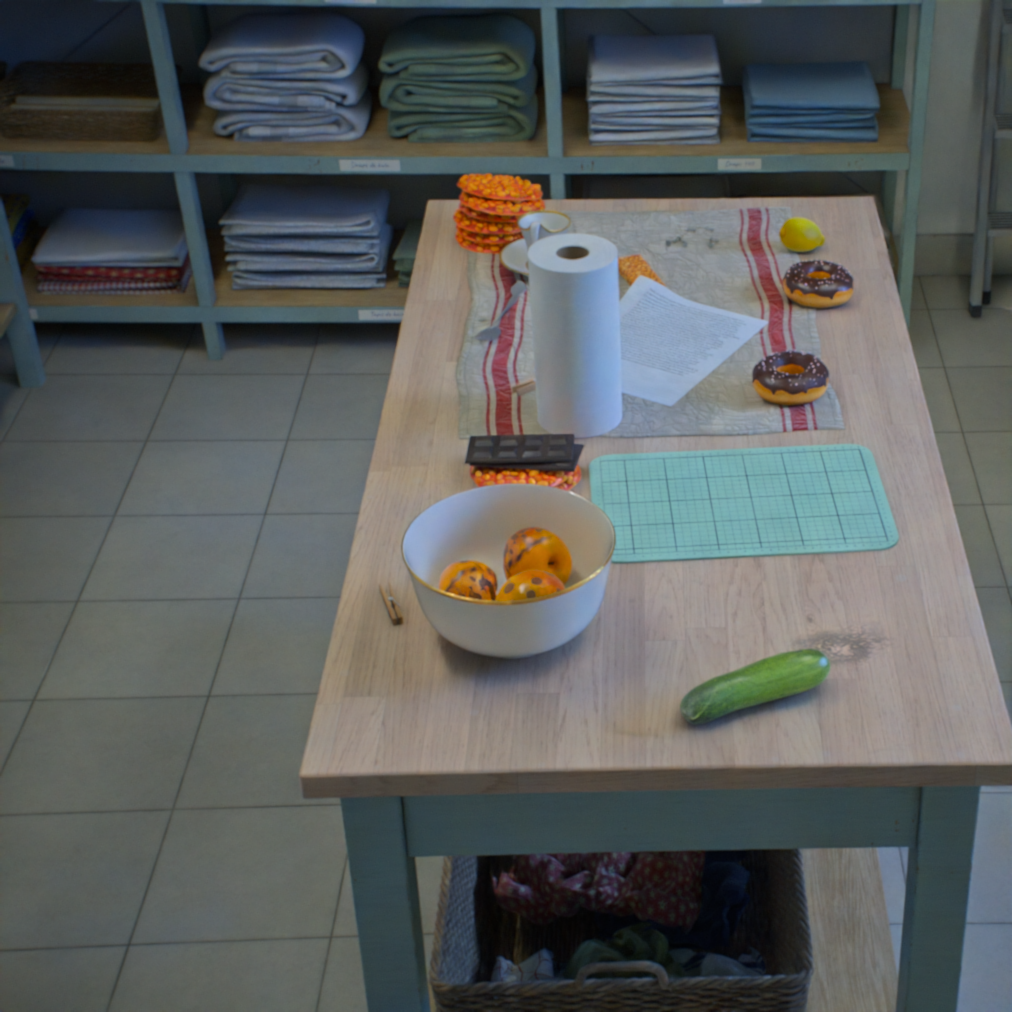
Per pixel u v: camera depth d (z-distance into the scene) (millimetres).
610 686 1946
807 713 1909
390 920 1988
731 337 2593
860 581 2105
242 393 4258
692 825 1937
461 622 1908
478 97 4136
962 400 4238
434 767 1840
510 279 2743
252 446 4066
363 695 1934
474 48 4076
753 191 4637
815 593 2085
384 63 4086
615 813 1925
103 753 3222
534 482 2238
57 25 4378
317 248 4309
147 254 4302
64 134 4134
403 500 2245
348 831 1915
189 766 3192
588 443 2357
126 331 4501
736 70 4463
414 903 2008
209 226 4658
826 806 1927
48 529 3794
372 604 2068
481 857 2631
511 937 2578
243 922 2891
